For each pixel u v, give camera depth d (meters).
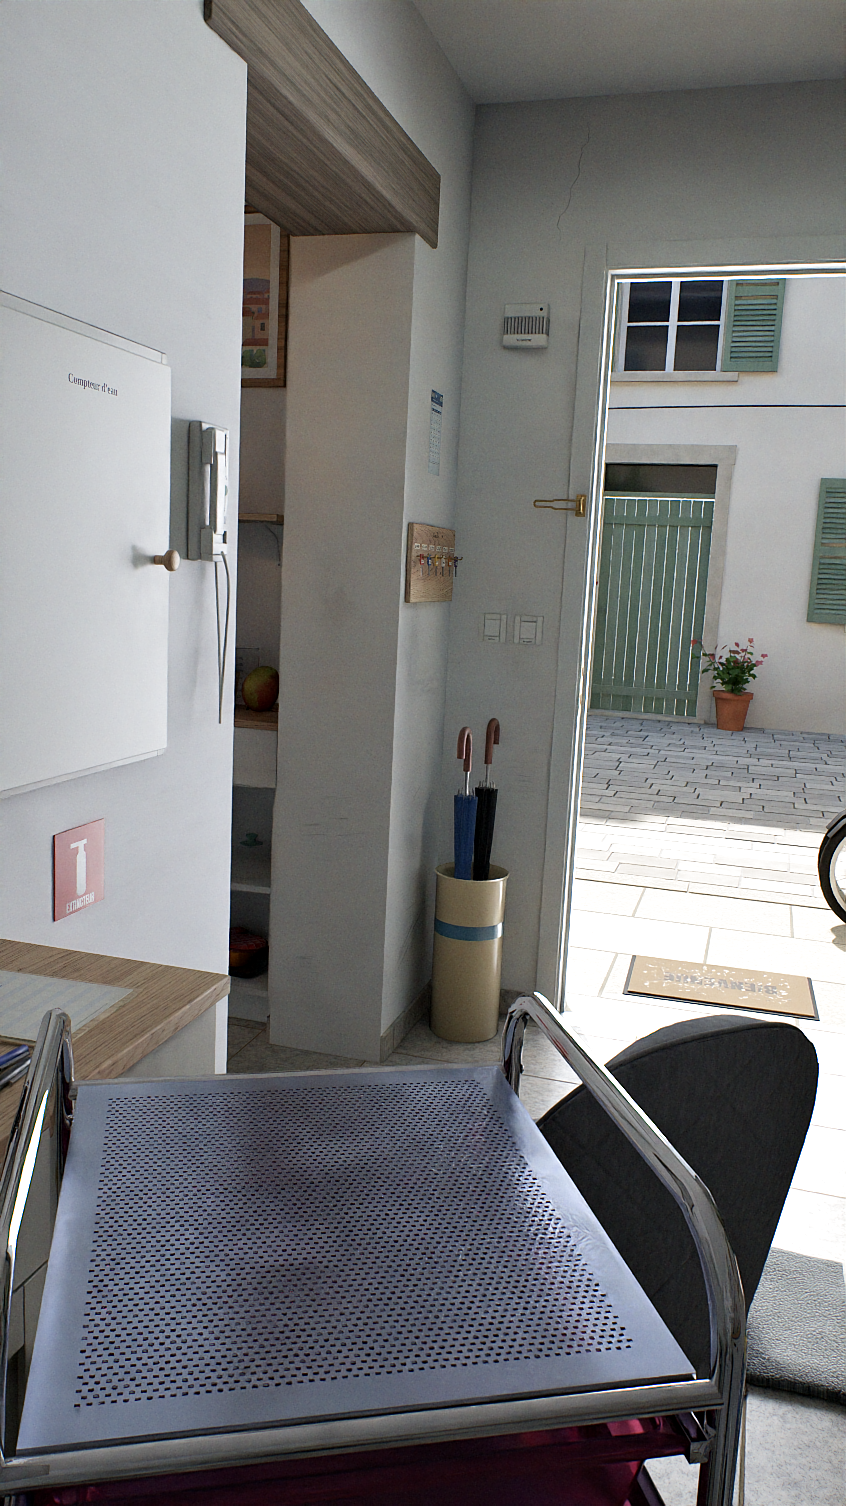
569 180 3.053
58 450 1.424
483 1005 3.199
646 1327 0.642
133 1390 0.575
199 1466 0.538
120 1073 1.054
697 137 2.947
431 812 3.321
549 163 3.062
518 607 3.255
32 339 1.356
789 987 3.747
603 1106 0.751
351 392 2.817
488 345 3.176
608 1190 1.155
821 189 2.880
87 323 1.495
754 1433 1.780
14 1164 0.626
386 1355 0.609
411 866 3.174
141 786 1.735
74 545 1.475
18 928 1.472
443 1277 0.679
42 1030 0.804
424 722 3.166
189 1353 0.604
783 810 6.799
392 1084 0.931
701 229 2.974
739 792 7.329
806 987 3.756
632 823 6.240
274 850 3.164
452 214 2.984
